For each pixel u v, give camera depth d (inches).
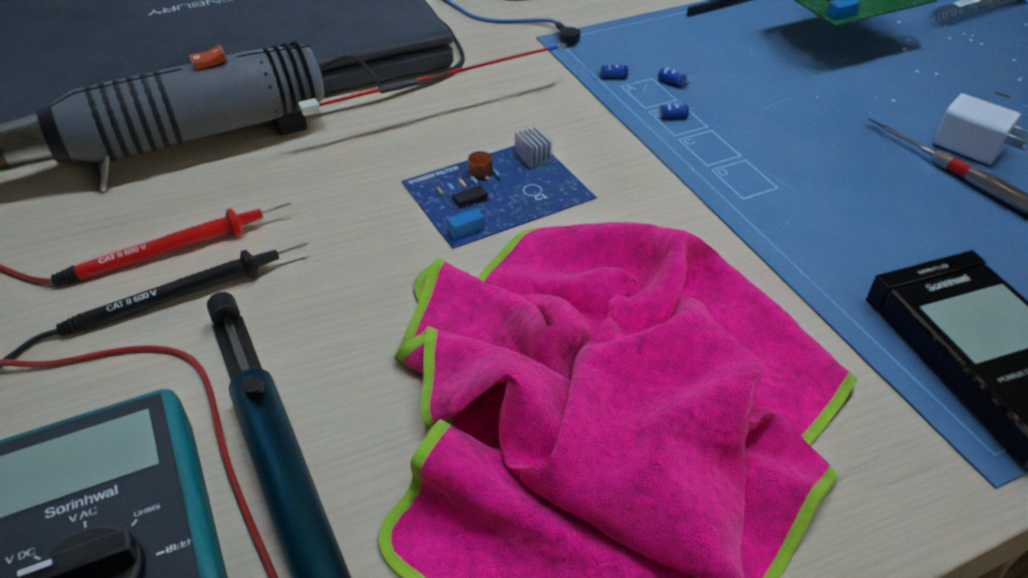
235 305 16.62
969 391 15.35
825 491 13.63
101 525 12.19
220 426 15.07
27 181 20.50
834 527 13.84
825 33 26.40
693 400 13.64
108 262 17.89
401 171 20.95
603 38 26.01
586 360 14.44
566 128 22.45
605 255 18.09
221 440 14.82
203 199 20.05
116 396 15.68
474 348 15.40
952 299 16.59
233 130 22.22
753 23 26.85
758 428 14.60
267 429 14.18
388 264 18.43
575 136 22.17
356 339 16.79
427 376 15.38
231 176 20.73
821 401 15.57
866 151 21.66
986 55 25.46
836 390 15.66
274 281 18.00
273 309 17.38
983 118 20.76
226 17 24.31
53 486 12.63
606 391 14.13
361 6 24.91
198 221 19.45
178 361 16.32
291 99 21.02
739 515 13.23
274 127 22.34
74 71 21.98
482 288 17.12
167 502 12.47
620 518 12.74
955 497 14.27
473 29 26.53
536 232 18.69
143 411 13.67
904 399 15.78
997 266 18.46
